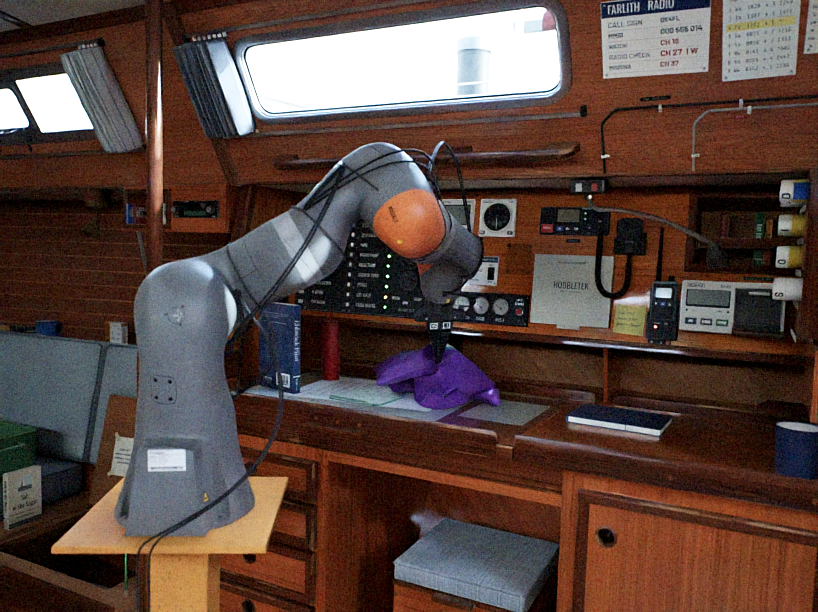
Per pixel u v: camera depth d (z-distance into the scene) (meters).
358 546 1.806
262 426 1.730
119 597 1.768
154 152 1.693
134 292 2.894
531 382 2.112
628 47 1.364
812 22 1.216
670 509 1.273
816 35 1.224
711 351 1.645
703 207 1.802
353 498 1.767
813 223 1.285
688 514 1.259
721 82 1.333
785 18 1.229
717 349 1.642
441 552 1.693
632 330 1.739
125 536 1.102
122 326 2.754
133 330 2.880
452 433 1.468
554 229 1.832
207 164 2.027
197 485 1.102
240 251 1.196
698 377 1.946
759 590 1.219
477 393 1.879
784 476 1.190
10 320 3.101
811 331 1.298
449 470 1.498
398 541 2.020
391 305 2.053
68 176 2.327
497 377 2.179
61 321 3.015
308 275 1.185
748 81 1.313
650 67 1.369
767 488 1.197
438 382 1.764
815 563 1.176
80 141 2.199
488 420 1.624
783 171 1.377
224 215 2.037
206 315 1.112
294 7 1.617
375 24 1.553
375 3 1.529
